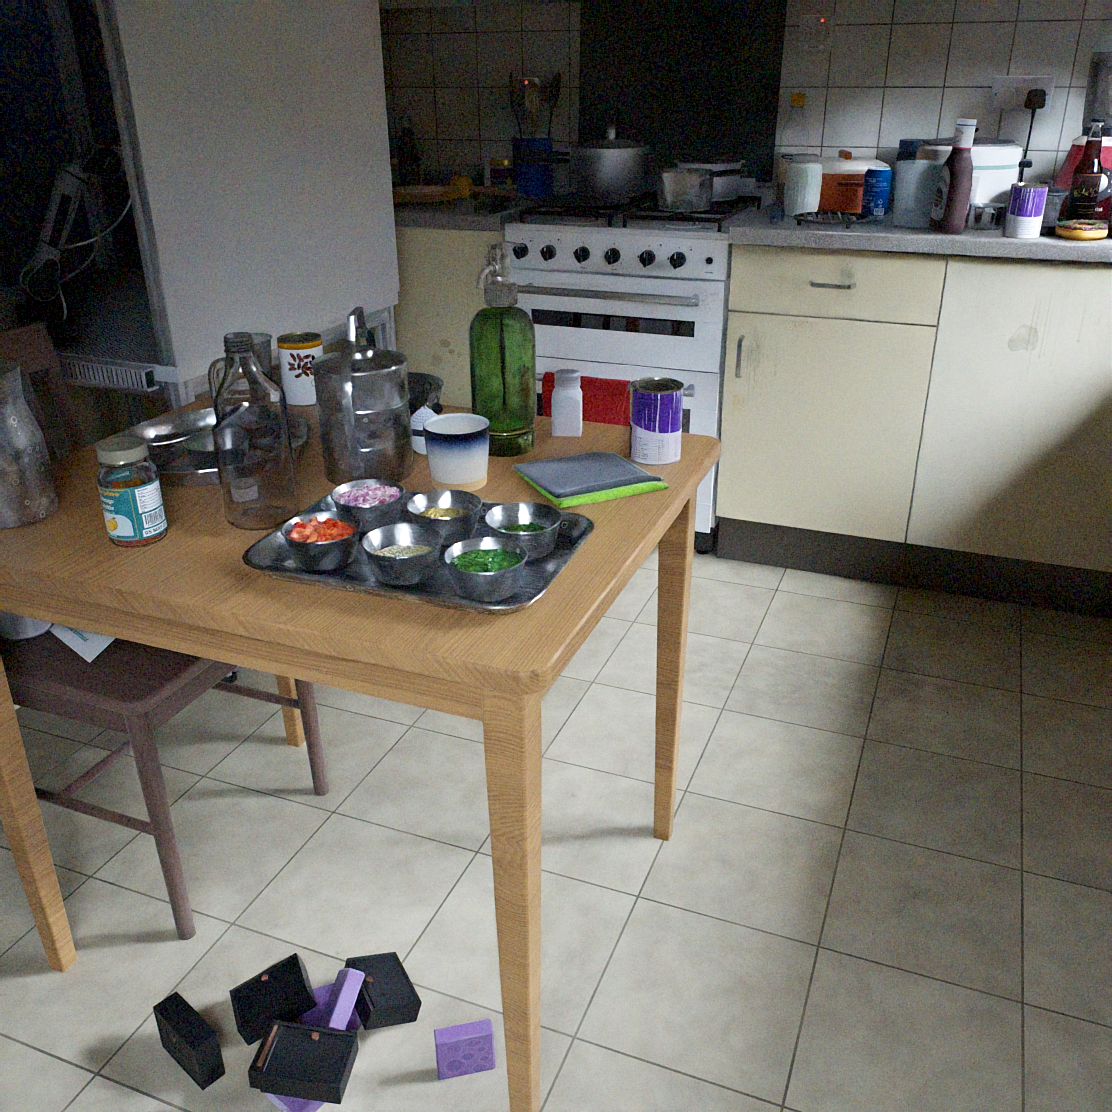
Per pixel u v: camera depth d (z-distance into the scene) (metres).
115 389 2.128
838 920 1.695
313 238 2.328
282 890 1.768
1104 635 2.521
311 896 1.755
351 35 2.328
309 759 1.962
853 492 2.647
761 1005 1.545
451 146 3.278
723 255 2.526
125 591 1.142
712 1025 1.513
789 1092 1.414
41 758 2.111
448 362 2.933
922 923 1.688
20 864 1.523
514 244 1.447
